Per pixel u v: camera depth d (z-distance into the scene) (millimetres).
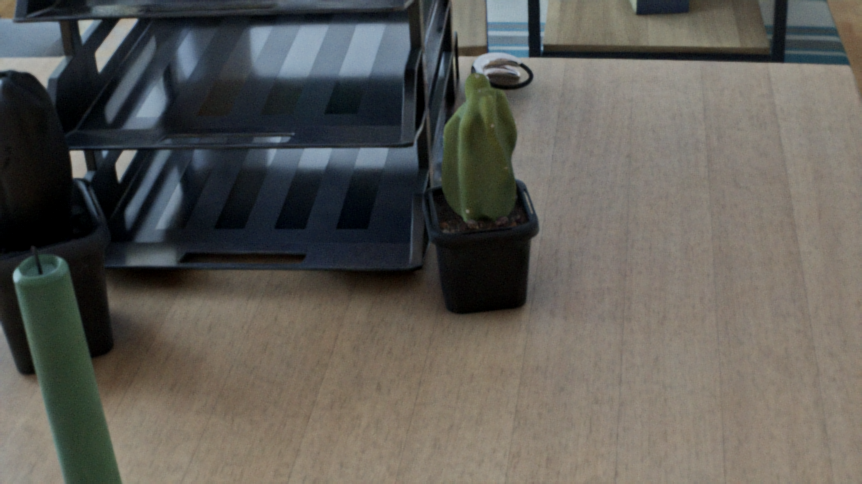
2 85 787
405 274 947
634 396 816
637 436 784
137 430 814
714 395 812
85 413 436
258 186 1063
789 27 3149
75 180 893
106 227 840
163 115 966
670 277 925
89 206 874
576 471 761
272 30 1089
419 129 914
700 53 2677
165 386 851
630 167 1061
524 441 787
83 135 934
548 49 2717
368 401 827
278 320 908
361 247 970
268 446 796
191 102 981
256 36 1081
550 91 1186
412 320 899
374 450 788
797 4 3271
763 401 803
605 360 849
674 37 2711
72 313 420
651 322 881
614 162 1069
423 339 880
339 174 1071
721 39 2693
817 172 1038
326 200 1037
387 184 1053
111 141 911
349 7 828
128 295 944
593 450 776
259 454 790
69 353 423
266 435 805
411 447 788
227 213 1030
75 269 838
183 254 967
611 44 2695
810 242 952
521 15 3285
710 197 1014
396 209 1019
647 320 883
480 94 847
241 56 1048
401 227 996
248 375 857
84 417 436
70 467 446
